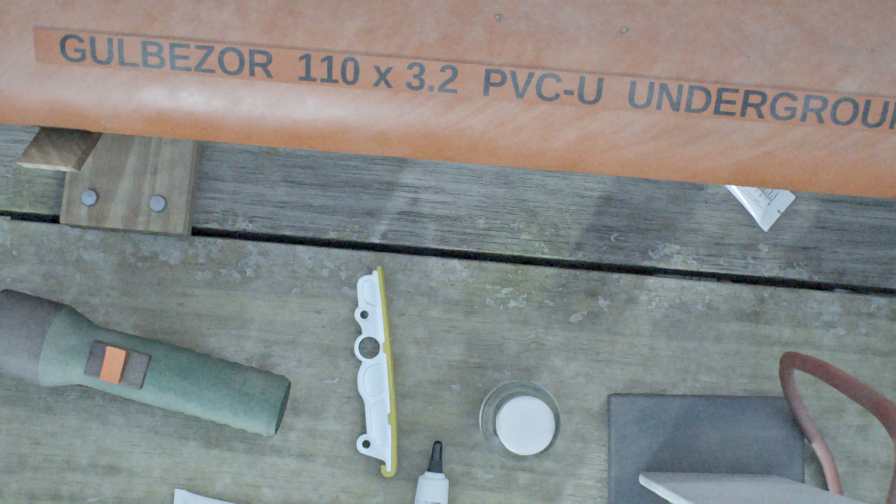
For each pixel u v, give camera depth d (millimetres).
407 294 670
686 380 660
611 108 483
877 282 664
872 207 669
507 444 553
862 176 500
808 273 666
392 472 648
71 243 679
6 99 510
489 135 500
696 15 477
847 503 489
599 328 665
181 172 662
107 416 666
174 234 662
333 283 672
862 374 657
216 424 663
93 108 510
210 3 483
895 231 667
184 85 494
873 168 494
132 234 679
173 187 661
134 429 664
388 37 480
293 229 677
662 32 476
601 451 656
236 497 658
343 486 657
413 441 659
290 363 667
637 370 661
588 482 654
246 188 681
